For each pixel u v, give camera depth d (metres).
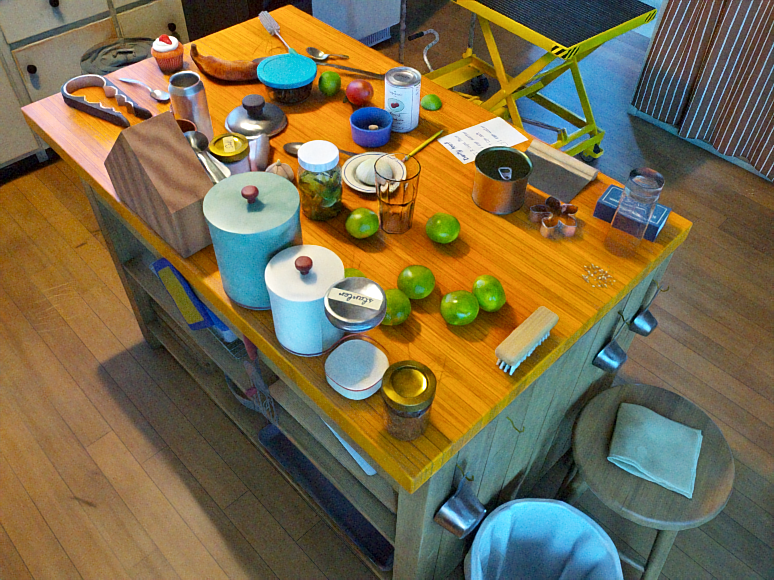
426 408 0.892
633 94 2.834
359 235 1.170
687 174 2.621
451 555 1.368
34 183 2.494
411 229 1.224
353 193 1.289
